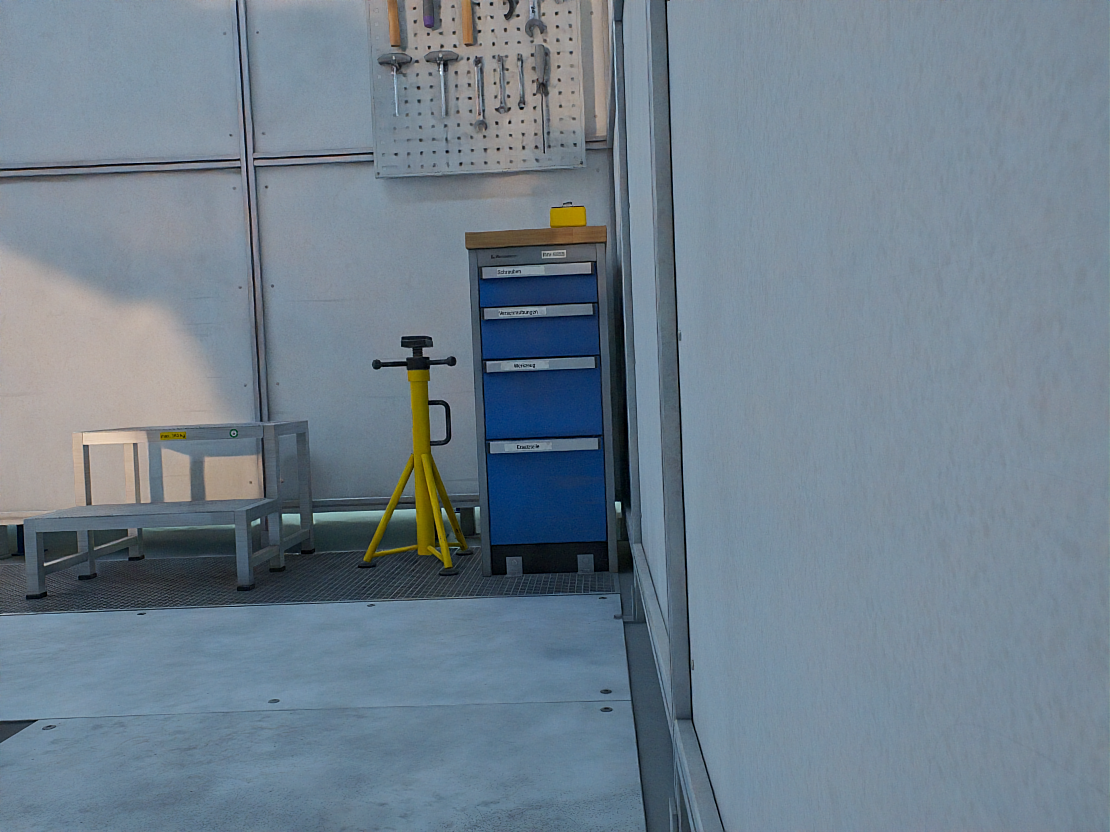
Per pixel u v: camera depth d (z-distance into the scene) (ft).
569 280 7.656
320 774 3.893
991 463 0.626
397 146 9.230
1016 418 0.586
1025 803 0.601
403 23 9.362
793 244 1.202
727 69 1.702
